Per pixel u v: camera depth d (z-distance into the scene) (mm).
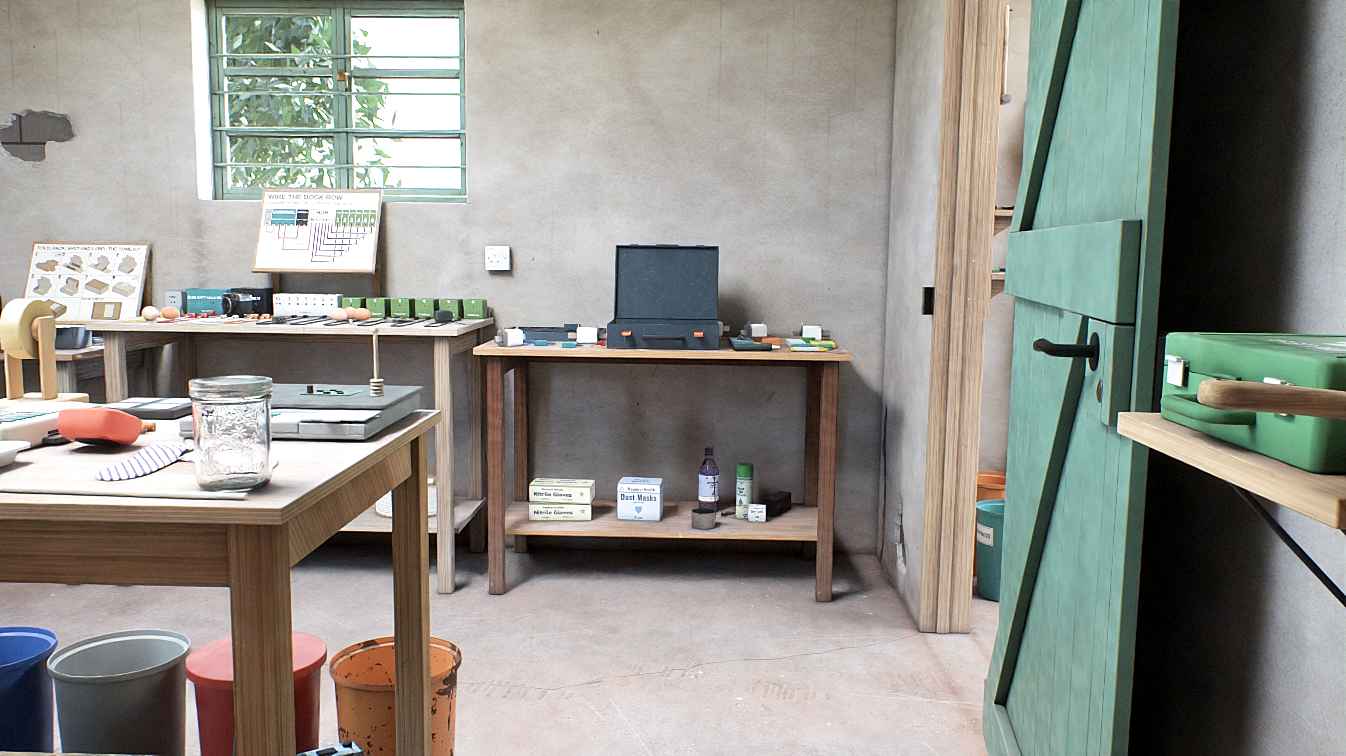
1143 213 1207
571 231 3924
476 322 3682
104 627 3172
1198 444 909
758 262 3916
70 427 1400
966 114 3020
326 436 1513
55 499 1156
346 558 3903
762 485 4019
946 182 3054
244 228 3957
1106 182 1390
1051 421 1595
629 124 3869
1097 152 1448
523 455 3950
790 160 3867
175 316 3568
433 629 3191
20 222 3981
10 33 3897
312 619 3262
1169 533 1529
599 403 3999
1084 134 1536
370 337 3925
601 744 2467
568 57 3847
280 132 4049
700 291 3699
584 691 2760
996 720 2033
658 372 3977
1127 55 1303
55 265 3919
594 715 2619
